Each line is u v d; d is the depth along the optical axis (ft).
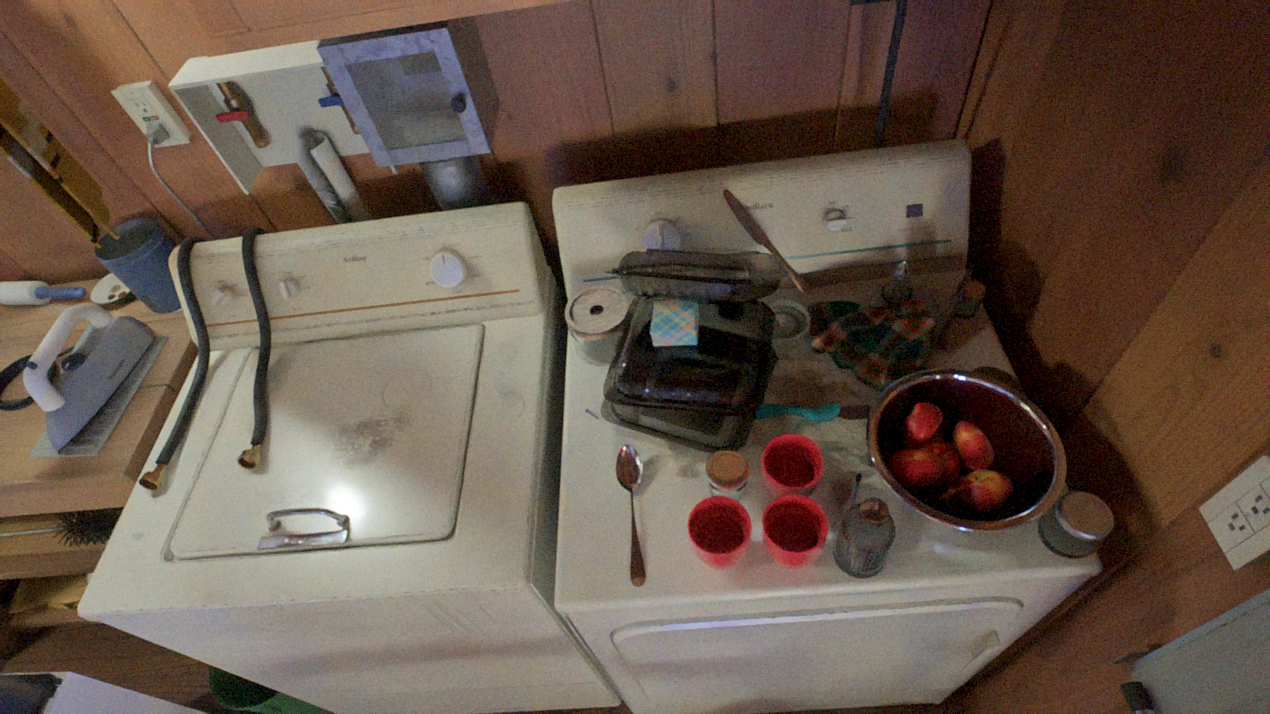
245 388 3.874
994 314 3.907
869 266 3.719
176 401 3.905
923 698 4.782
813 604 2.972
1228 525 2.163
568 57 3.732
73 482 3.836
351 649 3.749
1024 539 2.785
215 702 5.759
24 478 3.839
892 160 3.525
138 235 4.514
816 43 3.706
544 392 3.721
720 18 3.583
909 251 3.677
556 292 4.316
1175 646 2.353
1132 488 2.777
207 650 3.707
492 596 3.096
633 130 4.115
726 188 3.600
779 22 3.608
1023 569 2.713
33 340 4.595
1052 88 3.070
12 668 6.184
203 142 4.085
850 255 3.699
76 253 4.766
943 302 3.614
